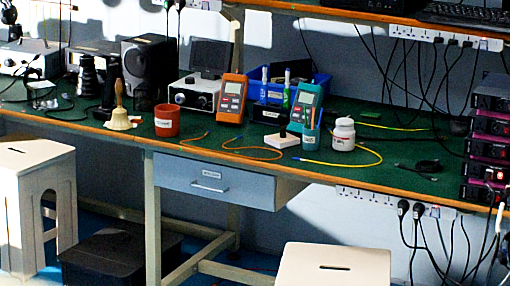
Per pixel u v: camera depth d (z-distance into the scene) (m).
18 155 3.836
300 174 3.059
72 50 3.764
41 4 4.269
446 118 3.536
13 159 3.797
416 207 2.914
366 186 2.972
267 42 3.873
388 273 3.013
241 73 3.846
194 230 4.068
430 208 2.916
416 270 3.865
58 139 4.465
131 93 3.652
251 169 3.177
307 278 2.975
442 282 3.538
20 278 3.846
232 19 3.775
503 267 3.701
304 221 4.024
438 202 2.884
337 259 3.093
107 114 3.408
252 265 4.041
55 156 3.839
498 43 3.098
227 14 3.751
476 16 3.164
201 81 3.583
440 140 3.313
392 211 3.840
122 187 4.381
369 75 3.725
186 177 3.299
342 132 3.190
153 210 3.458
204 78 3.607
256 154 3.171
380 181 2.989
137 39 3.622
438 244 3.793
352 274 3.003
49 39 4.332
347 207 3.921
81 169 4.455
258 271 3.994
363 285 2.940
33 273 3.883
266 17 3.845
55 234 3.938
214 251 3.905
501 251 2.753
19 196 3.730
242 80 3.400
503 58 3.468
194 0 3.533
